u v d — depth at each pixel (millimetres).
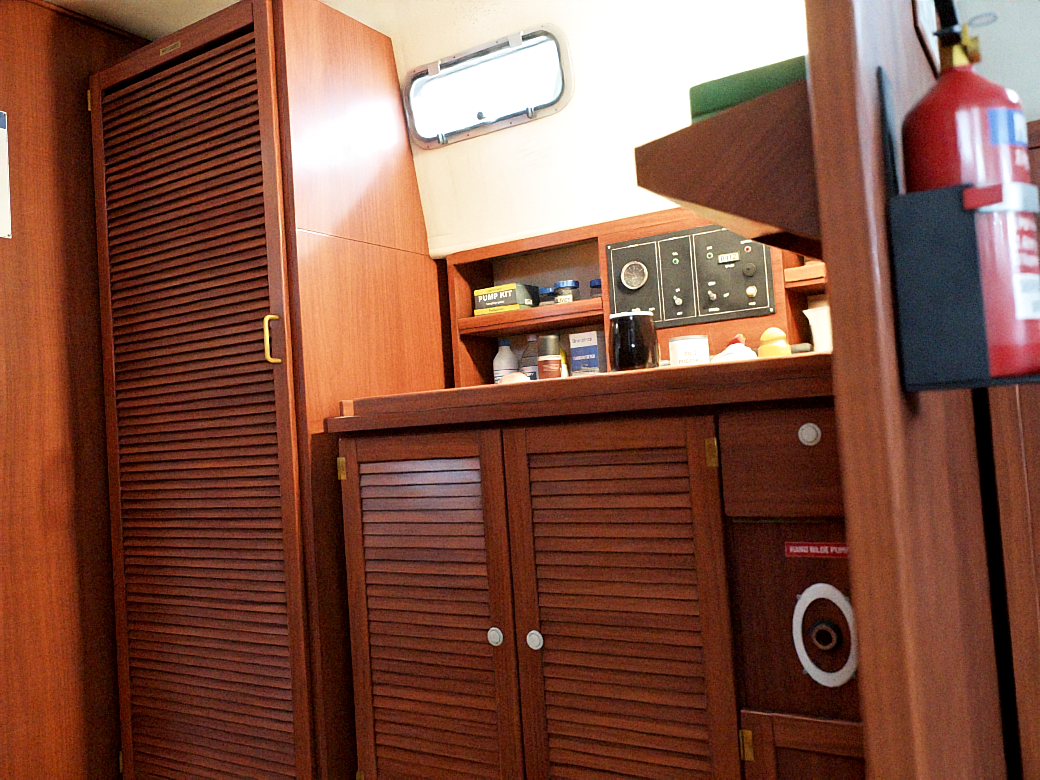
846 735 1249
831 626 1269
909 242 822
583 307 1958
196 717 1954
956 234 800
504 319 2072
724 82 935
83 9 2176
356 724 1751
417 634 1672
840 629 1268
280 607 1807
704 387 1344
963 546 1169
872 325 717
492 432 1575
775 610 1319
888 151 861
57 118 2135
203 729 1940
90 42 2226
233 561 1887
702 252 1805
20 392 2006
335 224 1899
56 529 2051
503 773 1562
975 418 1469
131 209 2075
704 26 1738
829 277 735
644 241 1875
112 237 2131
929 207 812
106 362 2121
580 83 1895
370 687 1732
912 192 849
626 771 1437
